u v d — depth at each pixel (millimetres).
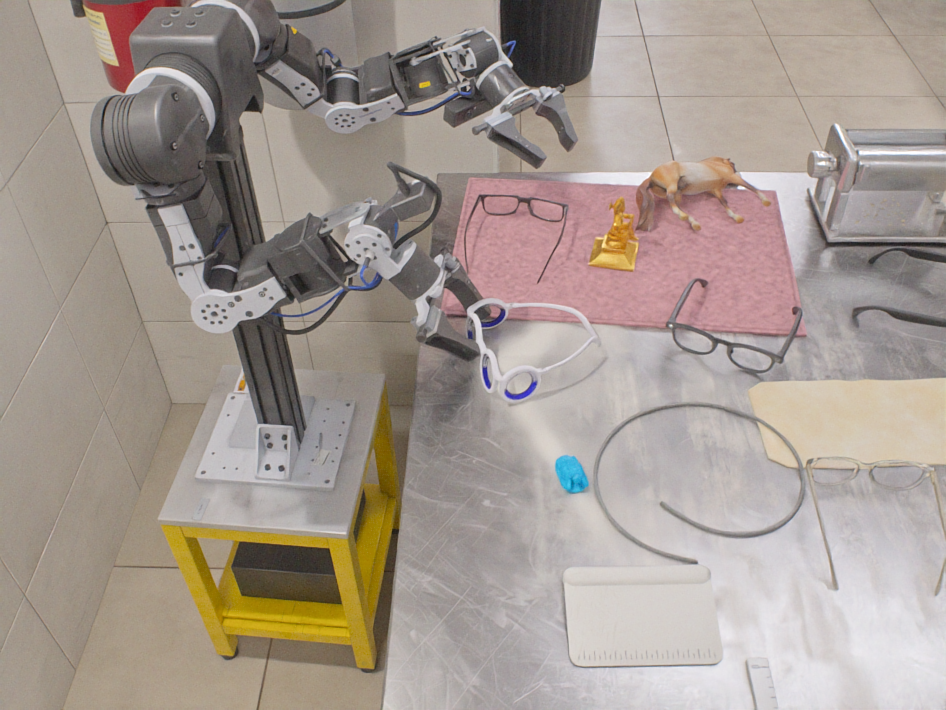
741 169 3061
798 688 850
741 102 3388
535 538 980
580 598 913
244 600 1750
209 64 1065
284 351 1465
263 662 1818
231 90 1103
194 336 2173
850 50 3676
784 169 3055
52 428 1718
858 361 1161
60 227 1745
